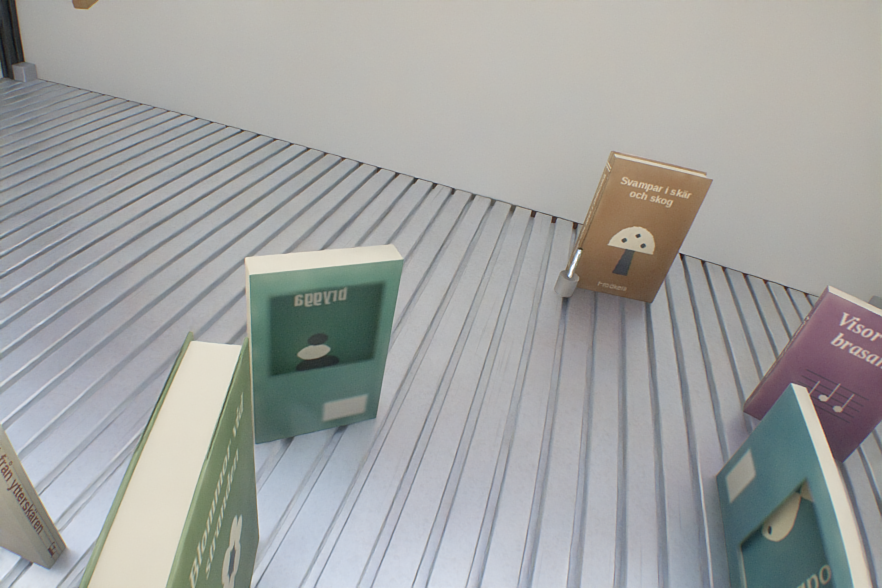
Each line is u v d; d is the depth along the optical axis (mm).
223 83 969
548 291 690
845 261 753
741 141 727
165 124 978
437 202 864
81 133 896
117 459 402
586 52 742
